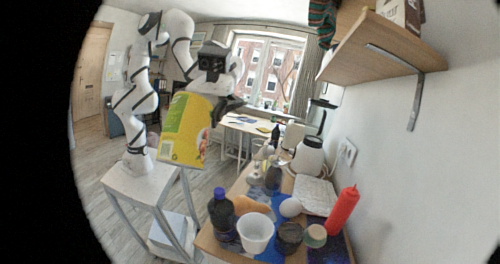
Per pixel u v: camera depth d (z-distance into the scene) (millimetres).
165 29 267
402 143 266
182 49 334
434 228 105
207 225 251
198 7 1321
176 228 504
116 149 769
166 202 801
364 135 473
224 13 1651
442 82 161
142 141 340
